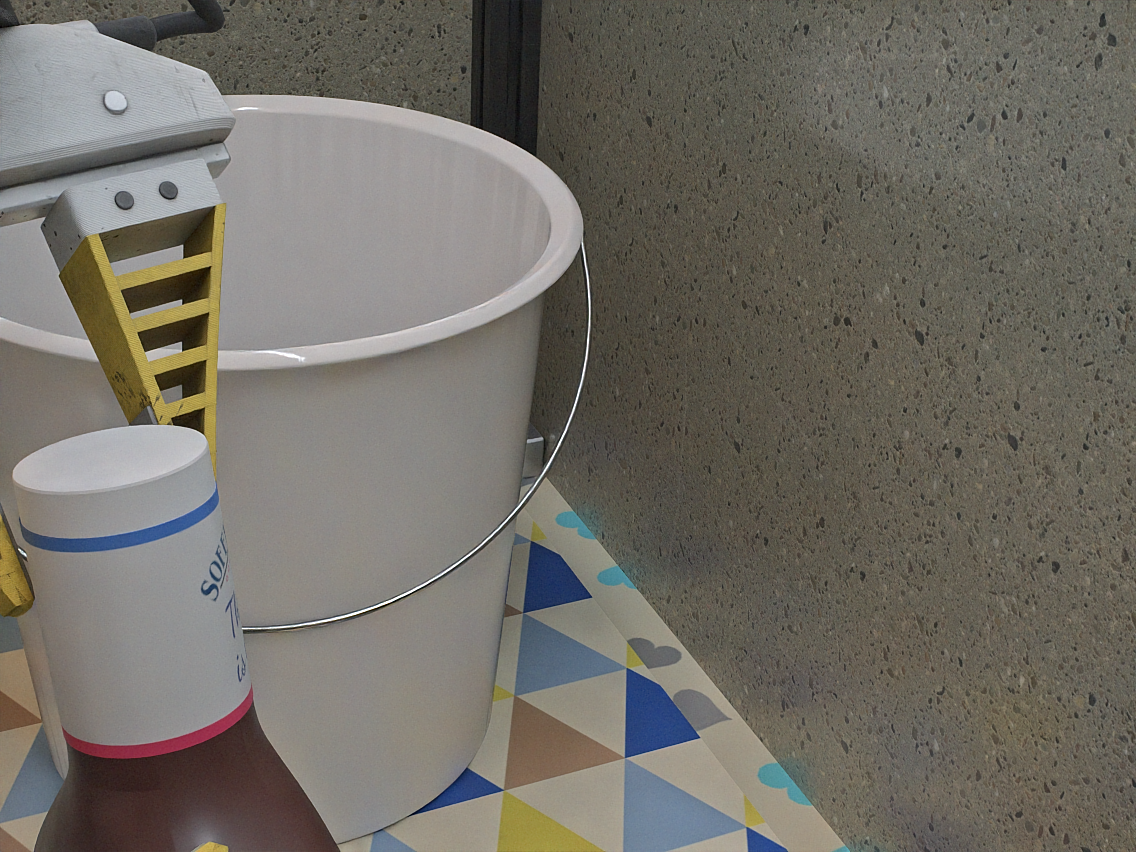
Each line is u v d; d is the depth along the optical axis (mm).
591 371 946
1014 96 576
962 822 681
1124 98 528
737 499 812
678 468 865
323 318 865
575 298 950
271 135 825
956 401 636
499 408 689
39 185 383
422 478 666
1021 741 635
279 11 894
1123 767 583
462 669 753
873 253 670
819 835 777
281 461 630
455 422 664
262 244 848
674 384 853
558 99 925
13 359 625
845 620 738
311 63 915
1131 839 586
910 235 645
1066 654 601
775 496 777
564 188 737
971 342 621
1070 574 592
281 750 712
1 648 867
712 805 790
